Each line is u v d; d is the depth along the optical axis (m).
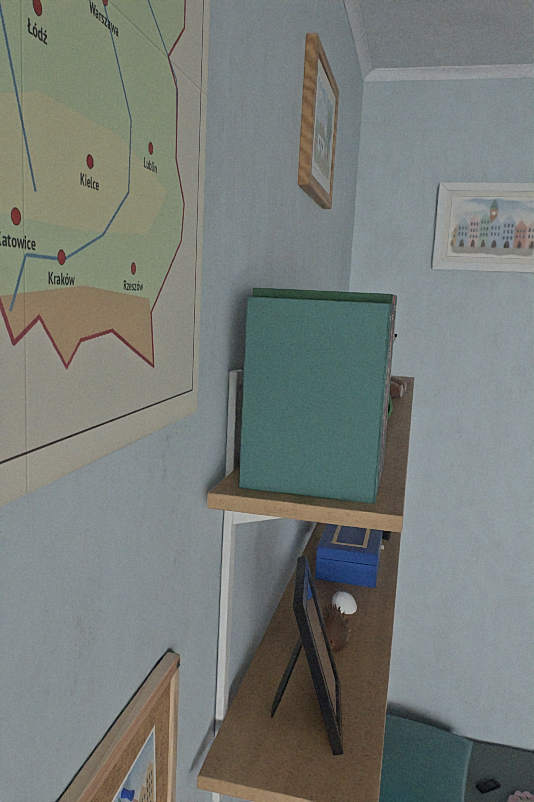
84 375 0.445
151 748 0.609
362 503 0.697
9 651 0.392
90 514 0.479
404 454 0.931
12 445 0.370
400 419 1.207
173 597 0.673
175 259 0.590
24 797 0.422
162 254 0.560
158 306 0.561
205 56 0.623
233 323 0.805
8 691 0.394
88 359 0.448
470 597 2.107
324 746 0.823
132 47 0.474
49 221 0.388
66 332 0.417
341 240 1.764
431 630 2.153
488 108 1.888
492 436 2.018
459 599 2.116
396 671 2.202
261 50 0.824
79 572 0.470
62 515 0.439
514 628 2.088
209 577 0.796
